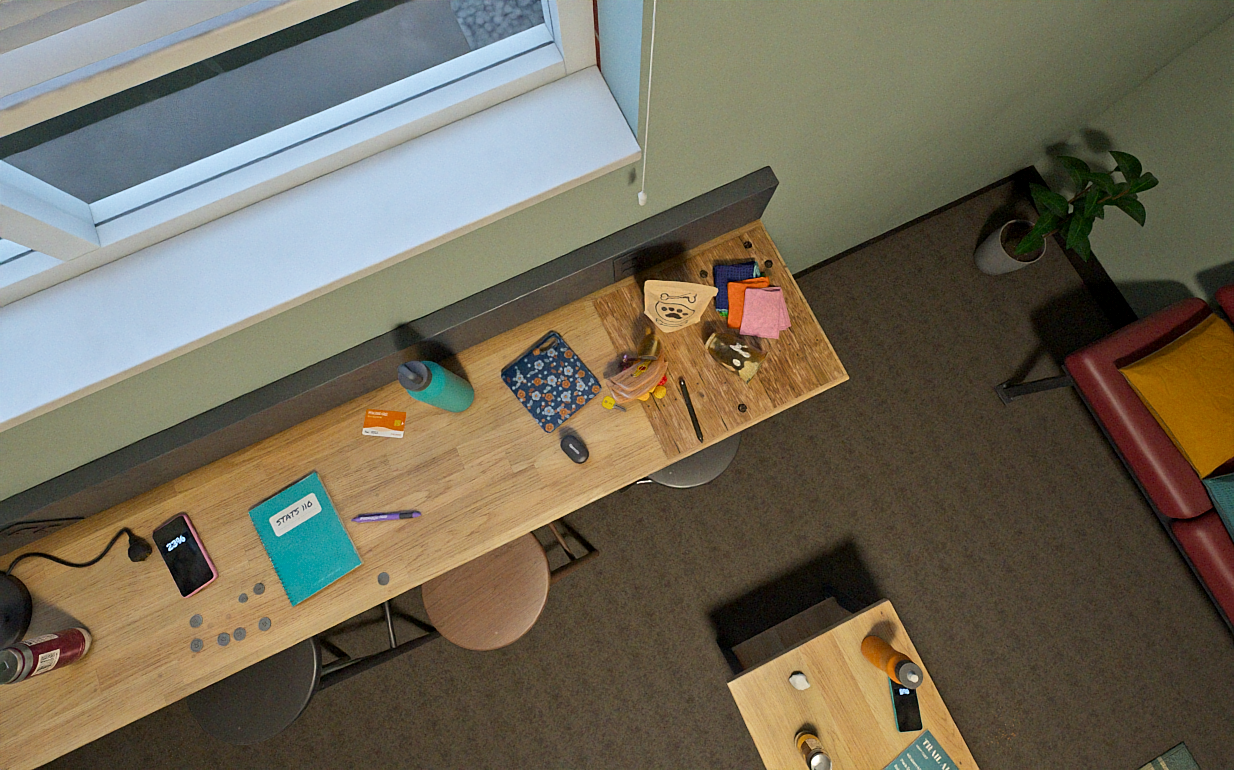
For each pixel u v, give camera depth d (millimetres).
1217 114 1531
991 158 1709
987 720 1817
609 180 790
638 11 530
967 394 2033
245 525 1004
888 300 2107
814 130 940
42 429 738
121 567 991
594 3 644
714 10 563
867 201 1530
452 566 988
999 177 2049
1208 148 1583
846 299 2109
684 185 915
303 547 986
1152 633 1867
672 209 973
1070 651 1857
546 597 1244
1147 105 1677
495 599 1243
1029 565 1913
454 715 1828
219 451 990
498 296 942
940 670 1848
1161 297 1879
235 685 1211
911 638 1868
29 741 935
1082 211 1685
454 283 876
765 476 1978
